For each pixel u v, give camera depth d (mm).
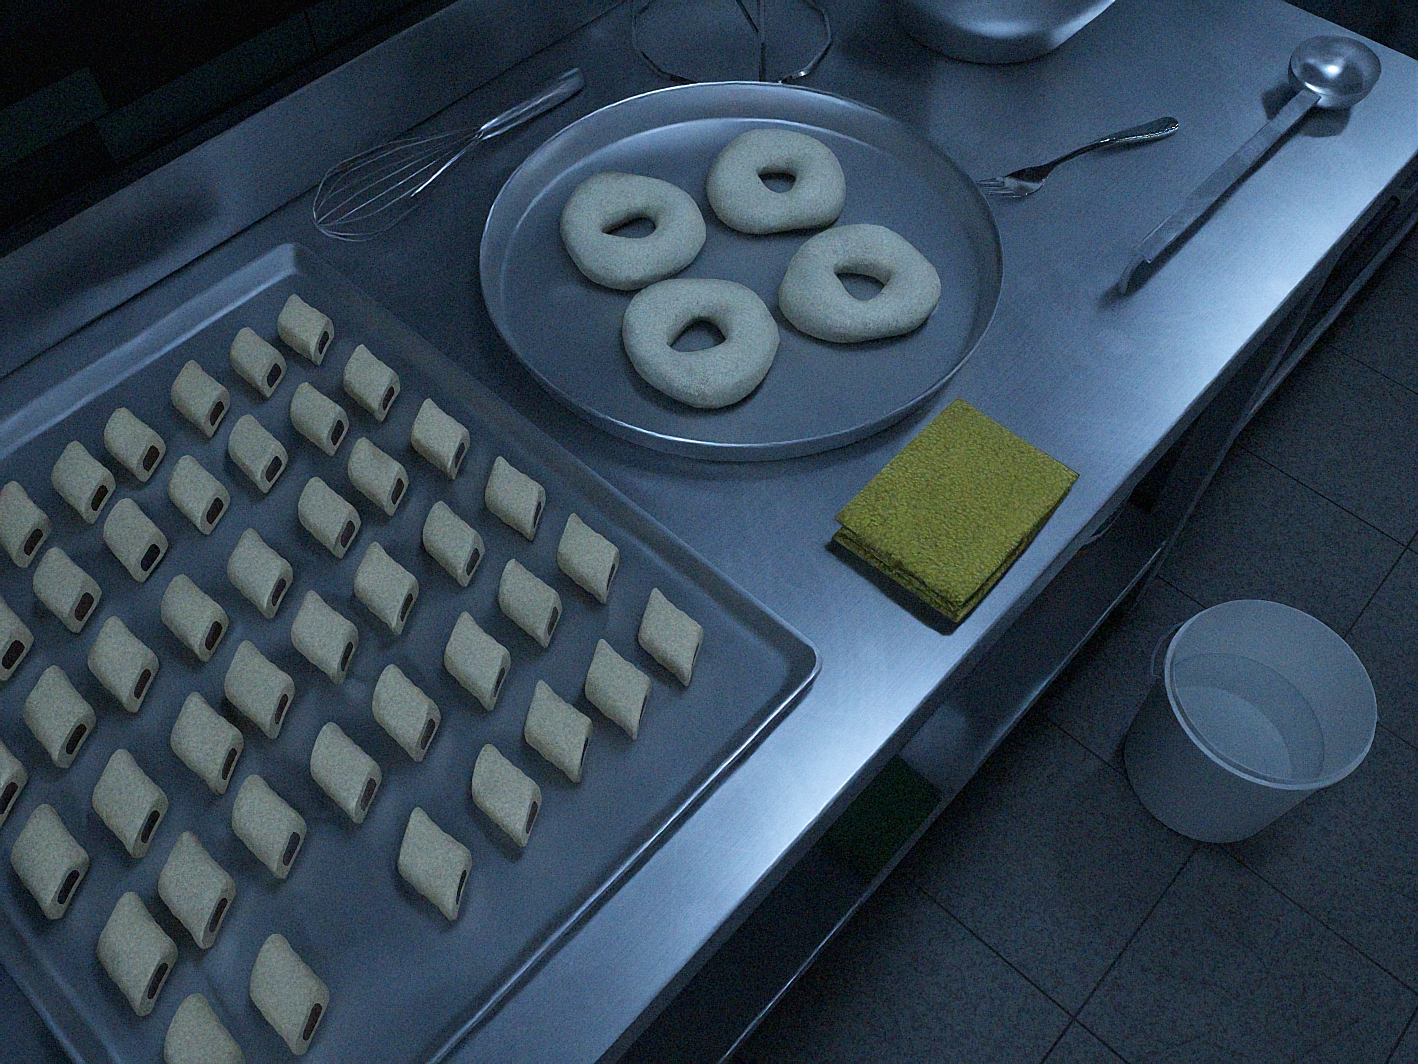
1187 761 1355
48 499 722
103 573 691
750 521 712
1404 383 1902
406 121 912
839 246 805
